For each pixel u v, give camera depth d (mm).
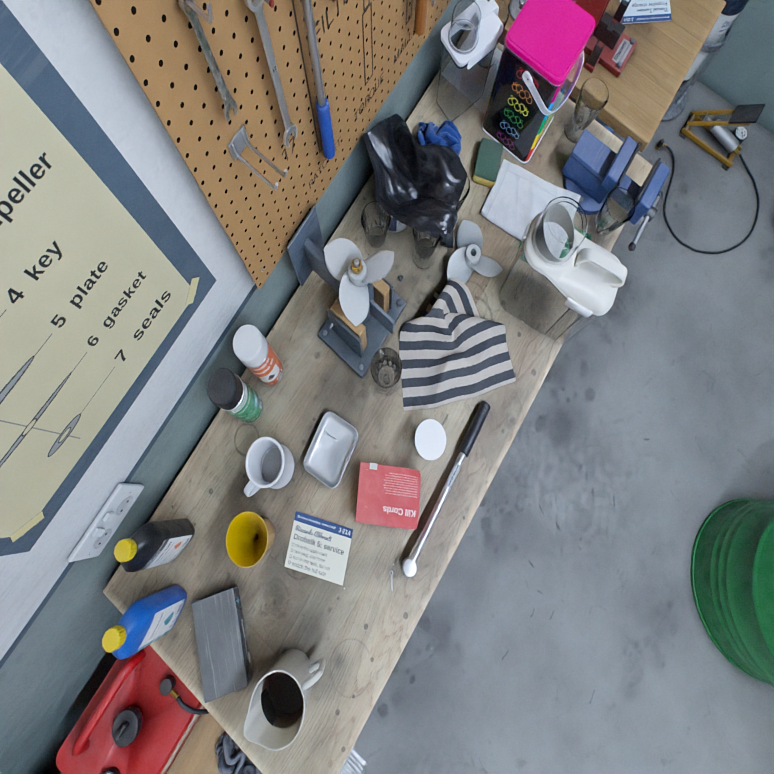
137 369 742
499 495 1935
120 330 661
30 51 400
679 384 2029
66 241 514
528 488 1942
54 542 782
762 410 2013
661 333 2068
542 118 1058
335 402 1082
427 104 1225
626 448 1976
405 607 1006
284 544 1025
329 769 949
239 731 960
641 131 1219
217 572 1013
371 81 915
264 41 574
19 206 452
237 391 892
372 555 1024
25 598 793
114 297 619
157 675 1130
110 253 576
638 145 1064
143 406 811
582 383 2024
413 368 1096
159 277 678
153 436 894
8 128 413
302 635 993
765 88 2148
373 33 830
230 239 756
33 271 498
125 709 1088
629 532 1916
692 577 1876
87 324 601
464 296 1107
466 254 1097
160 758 1100
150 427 867
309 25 626
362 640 993
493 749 1769
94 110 470
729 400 2019
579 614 1857
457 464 1028
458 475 1056
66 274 535
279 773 947
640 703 1805
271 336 1108
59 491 724
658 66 1253
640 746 1779
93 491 806
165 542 889
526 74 994
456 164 1058
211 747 1267
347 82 835
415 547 989
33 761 1191
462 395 1086
